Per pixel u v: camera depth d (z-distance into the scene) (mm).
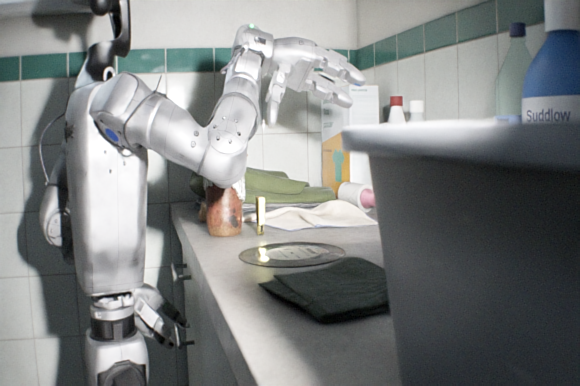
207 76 1574
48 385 1483
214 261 805
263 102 1629
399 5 1418
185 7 1549
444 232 290
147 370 959
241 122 793
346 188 1309
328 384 394
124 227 881
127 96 799
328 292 575
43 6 1380
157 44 1532
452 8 1168
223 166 772
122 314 940
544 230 212
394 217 345
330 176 1594
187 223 1172
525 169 219
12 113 1410
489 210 248
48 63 1433
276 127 1646
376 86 1474
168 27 1538
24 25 1411
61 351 1491
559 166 178
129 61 1504
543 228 212
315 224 1067
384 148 308
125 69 1502
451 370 301
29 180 1437
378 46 1543
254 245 916
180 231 1190
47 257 1465
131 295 957
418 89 1329
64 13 1440
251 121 804
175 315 1292
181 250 1583
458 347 291
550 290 212
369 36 1619
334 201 1203
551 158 181
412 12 1351
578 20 675
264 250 866
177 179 1567
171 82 1544
